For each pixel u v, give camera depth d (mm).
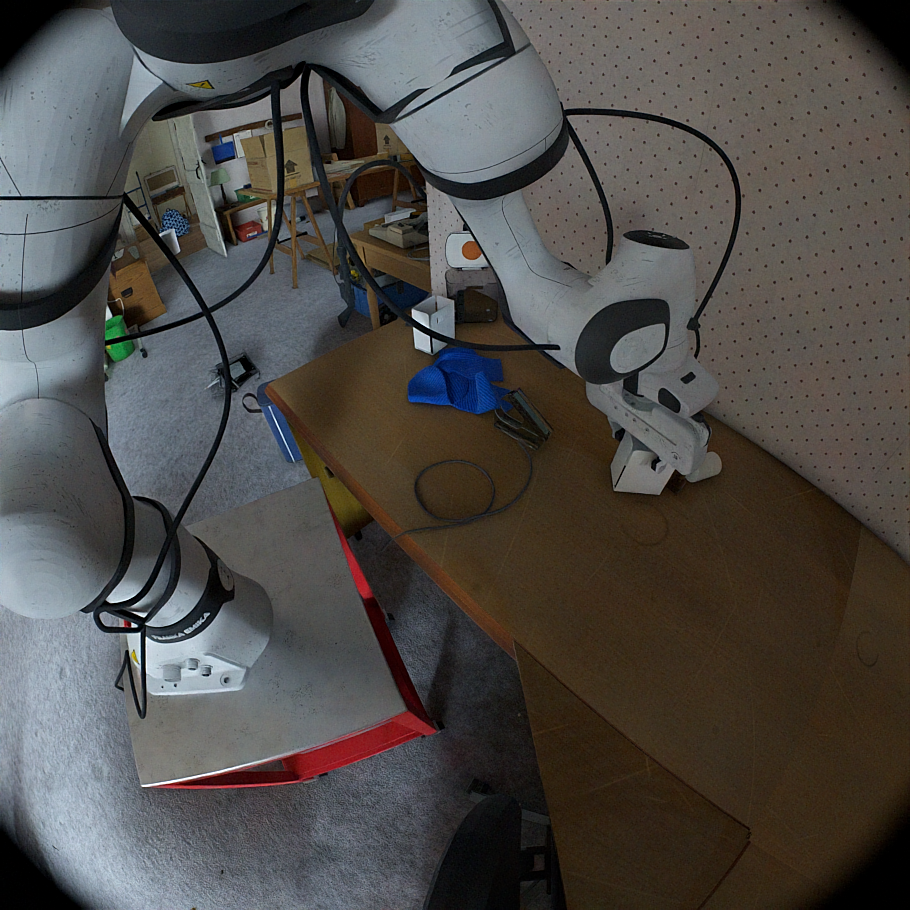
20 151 77
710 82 376
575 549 540
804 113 301
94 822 567
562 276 371
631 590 493
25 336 129
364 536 1367
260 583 493
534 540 552
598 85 510
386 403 751
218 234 3235
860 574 459
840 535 515
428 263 1260
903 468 425
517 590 502
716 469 590
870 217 314
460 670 1059
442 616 1173
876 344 400
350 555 769
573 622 469
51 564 139
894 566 452
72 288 136
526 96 173
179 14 63
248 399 1885
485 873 206
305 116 188
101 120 104
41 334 137
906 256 293
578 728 381
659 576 504
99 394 239
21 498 132
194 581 328
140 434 1738
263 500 586
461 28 136
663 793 314
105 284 175
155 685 374
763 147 387
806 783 271
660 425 461
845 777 254
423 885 637
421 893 620
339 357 859
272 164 1994
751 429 671
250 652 412
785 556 504
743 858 229
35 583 131
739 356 622
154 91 117
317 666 422
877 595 426
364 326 2311
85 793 628
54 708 799
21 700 768
